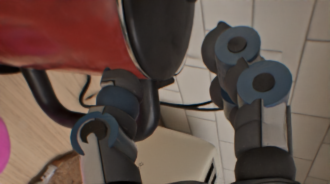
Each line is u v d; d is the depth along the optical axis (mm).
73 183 500
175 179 579
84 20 220
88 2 212
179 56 283
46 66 286
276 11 416
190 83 603
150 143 623
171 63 271
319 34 424
